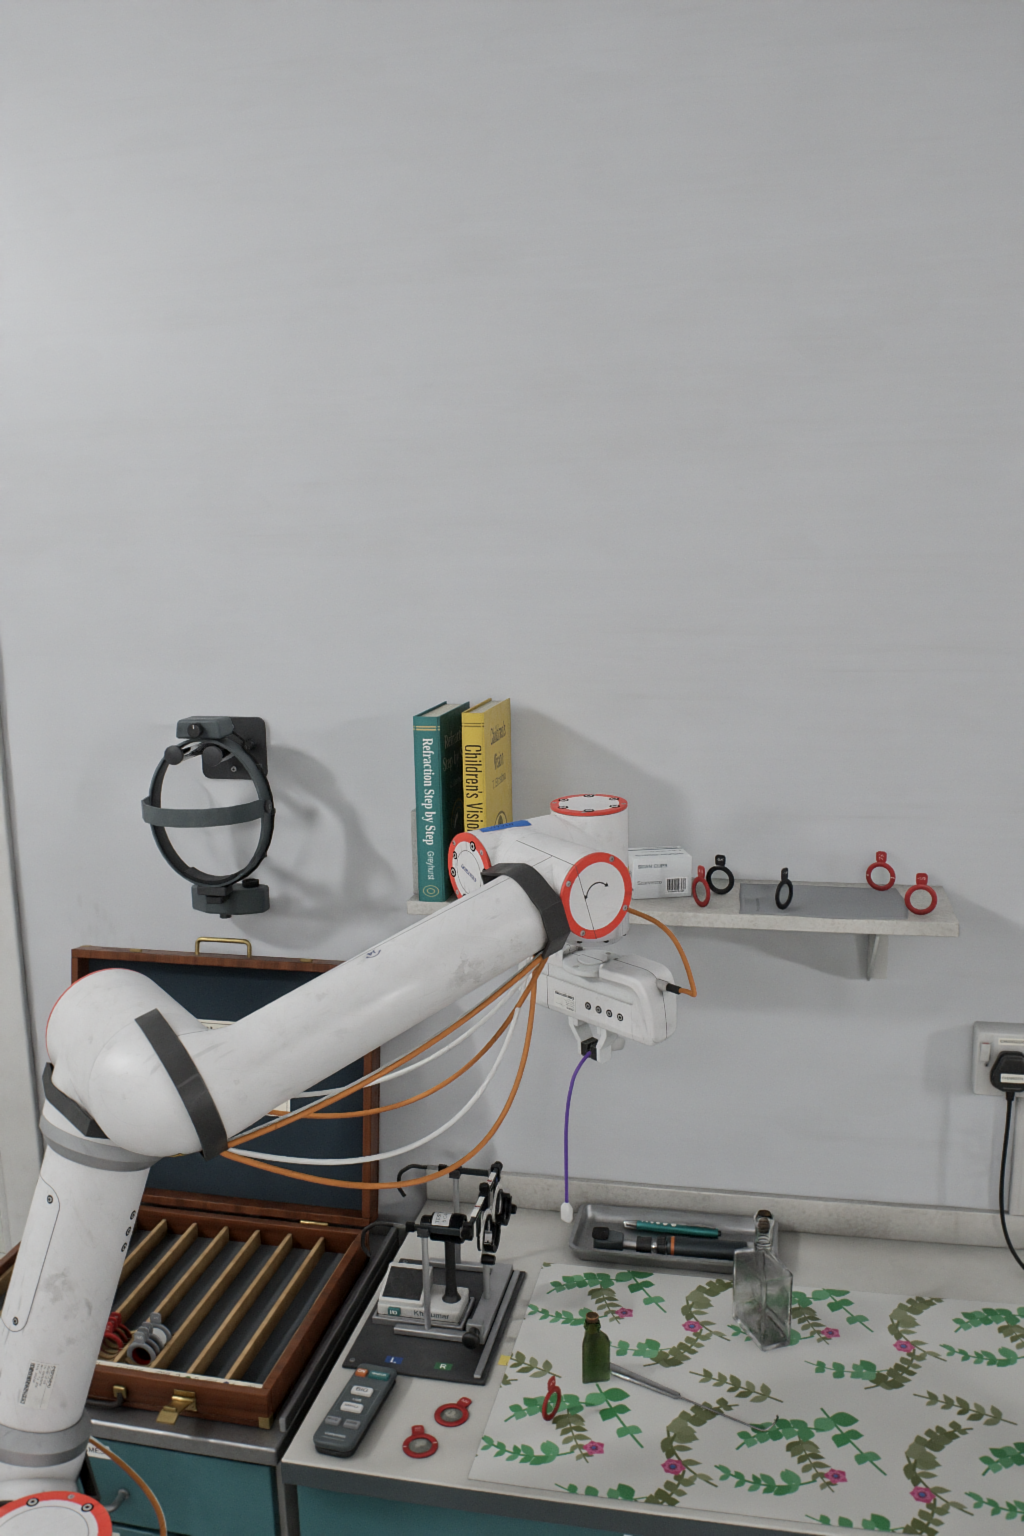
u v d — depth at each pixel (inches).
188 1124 38.34
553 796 67.77
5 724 74.14
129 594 70.95
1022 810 62.72
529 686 66.99
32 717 73.66
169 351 67.93
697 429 62.83
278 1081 39.29
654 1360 57.80
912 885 64.28
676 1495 49.22
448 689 67.96
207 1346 58.57
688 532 63.82
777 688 64.25
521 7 60.95
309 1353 59.39
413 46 62.37
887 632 62.61
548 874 44.74
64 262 68.31
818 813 64.93
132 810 73.32
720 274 61.27
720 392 62.27
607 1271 65.21
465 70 62.06
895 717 63.25
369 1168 68.05
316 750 70.20
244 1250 66.89
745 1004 67.55
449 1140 72.74
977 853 63.56
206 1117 38.20
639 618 65.12
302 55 63.61
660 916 60.77
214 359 67.48
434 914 43.69
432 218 63.72
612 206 61.77
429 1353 58.45
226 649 70.28
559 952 53.31
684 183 60.86
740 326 61.51
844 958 65.97
